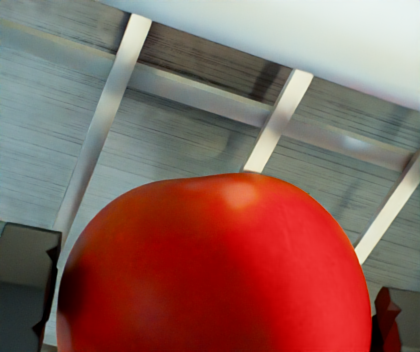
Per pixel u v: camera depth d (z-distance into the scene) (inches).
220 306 4.88
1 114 6.92
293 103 5.83
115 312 5.06
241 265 4.98
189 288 4.93
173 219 5.25
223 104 5.95
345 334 5.24
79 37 6.49
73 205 6.35
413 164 6.22
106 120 5.87
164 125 7.03
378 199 7.61
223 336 4.85
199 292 4.92
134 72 5.77
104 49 6.56
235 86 6.81
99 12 6.36
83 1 6.30
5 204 7.53
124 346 4.99
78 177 6.19
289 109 5.86
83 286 5.34
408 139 7.19
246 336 4.87
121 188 7.45
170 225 5.22
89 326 5.20
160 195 5.46
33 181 7.37
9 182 7.37
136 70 5.77
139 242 5.18
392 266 8.15
